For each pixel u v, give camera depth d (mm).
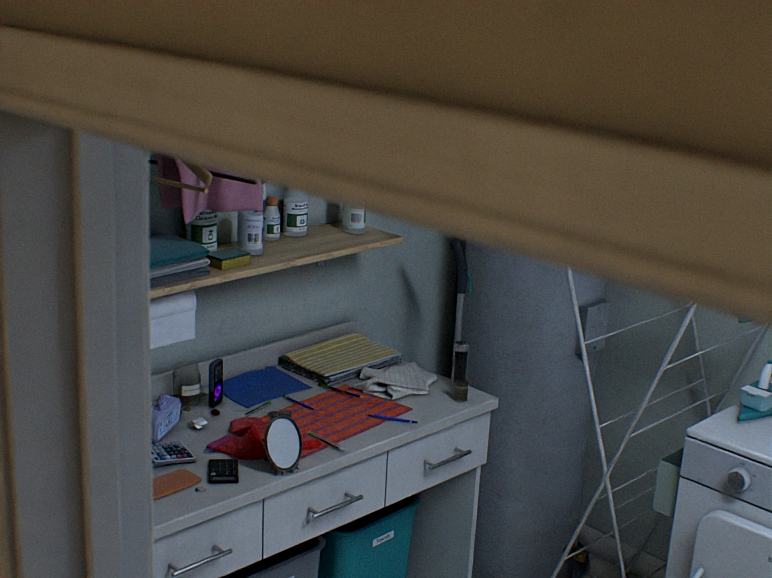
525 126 539
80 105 808
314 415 3209
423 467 3278
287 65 667
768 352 3733
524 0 544
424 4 587
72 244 997
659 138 509
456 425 3339
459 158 571
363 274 3787
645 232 509
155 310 2997
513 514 3941
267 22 672
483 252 3759
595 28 521
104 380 1044
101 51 766
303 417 3193
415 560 3764
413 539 3752
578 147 519
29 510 1033
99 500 1073
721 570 3016
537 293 3702
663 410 4055
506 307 3744
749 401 3144
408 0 594
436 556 3692
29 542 1041
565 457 3917
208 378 3377
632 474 4197
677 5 490
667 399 4035
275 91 653
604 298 3876
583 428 3946
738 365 3818
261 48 679
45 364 1008
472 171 568
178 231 3211
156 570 2658
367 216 3732
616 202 514
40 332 996
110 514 1086
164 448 2926
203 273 3028
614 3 511
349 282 3749
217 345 3417
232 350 3464
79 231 988
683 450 3085
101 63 769
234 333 3453
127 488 1108
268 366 3510
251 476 2852
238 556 2838
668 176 490
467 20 570
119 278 1041
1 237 948
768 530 2927
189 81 706
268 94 657
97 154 980
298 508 2950
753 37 469
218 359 3222
